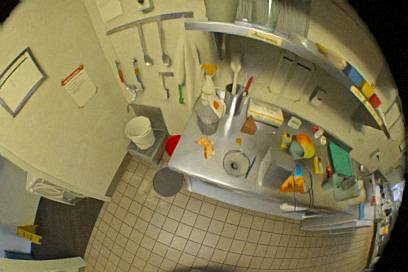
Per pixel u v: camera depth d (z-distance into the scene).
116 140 1.298
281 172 0.416
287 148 0.566
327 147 0.539
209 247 1.073
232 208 1.248
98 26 0.485
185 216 1.263
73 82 0.610
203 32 0.471
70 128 0.726
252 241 1.033
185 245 1.109
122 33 0.554
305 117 0.604
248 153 0.596
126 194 1.428
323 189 0.418
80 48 0.513
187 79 0.724
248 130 0.621
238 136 0.648
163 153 1.646
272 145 0.602
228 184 0.537
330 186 0.358
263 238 1.023
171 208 1.317
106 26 0.492
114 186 1.437
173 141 1.505
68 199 1.202
